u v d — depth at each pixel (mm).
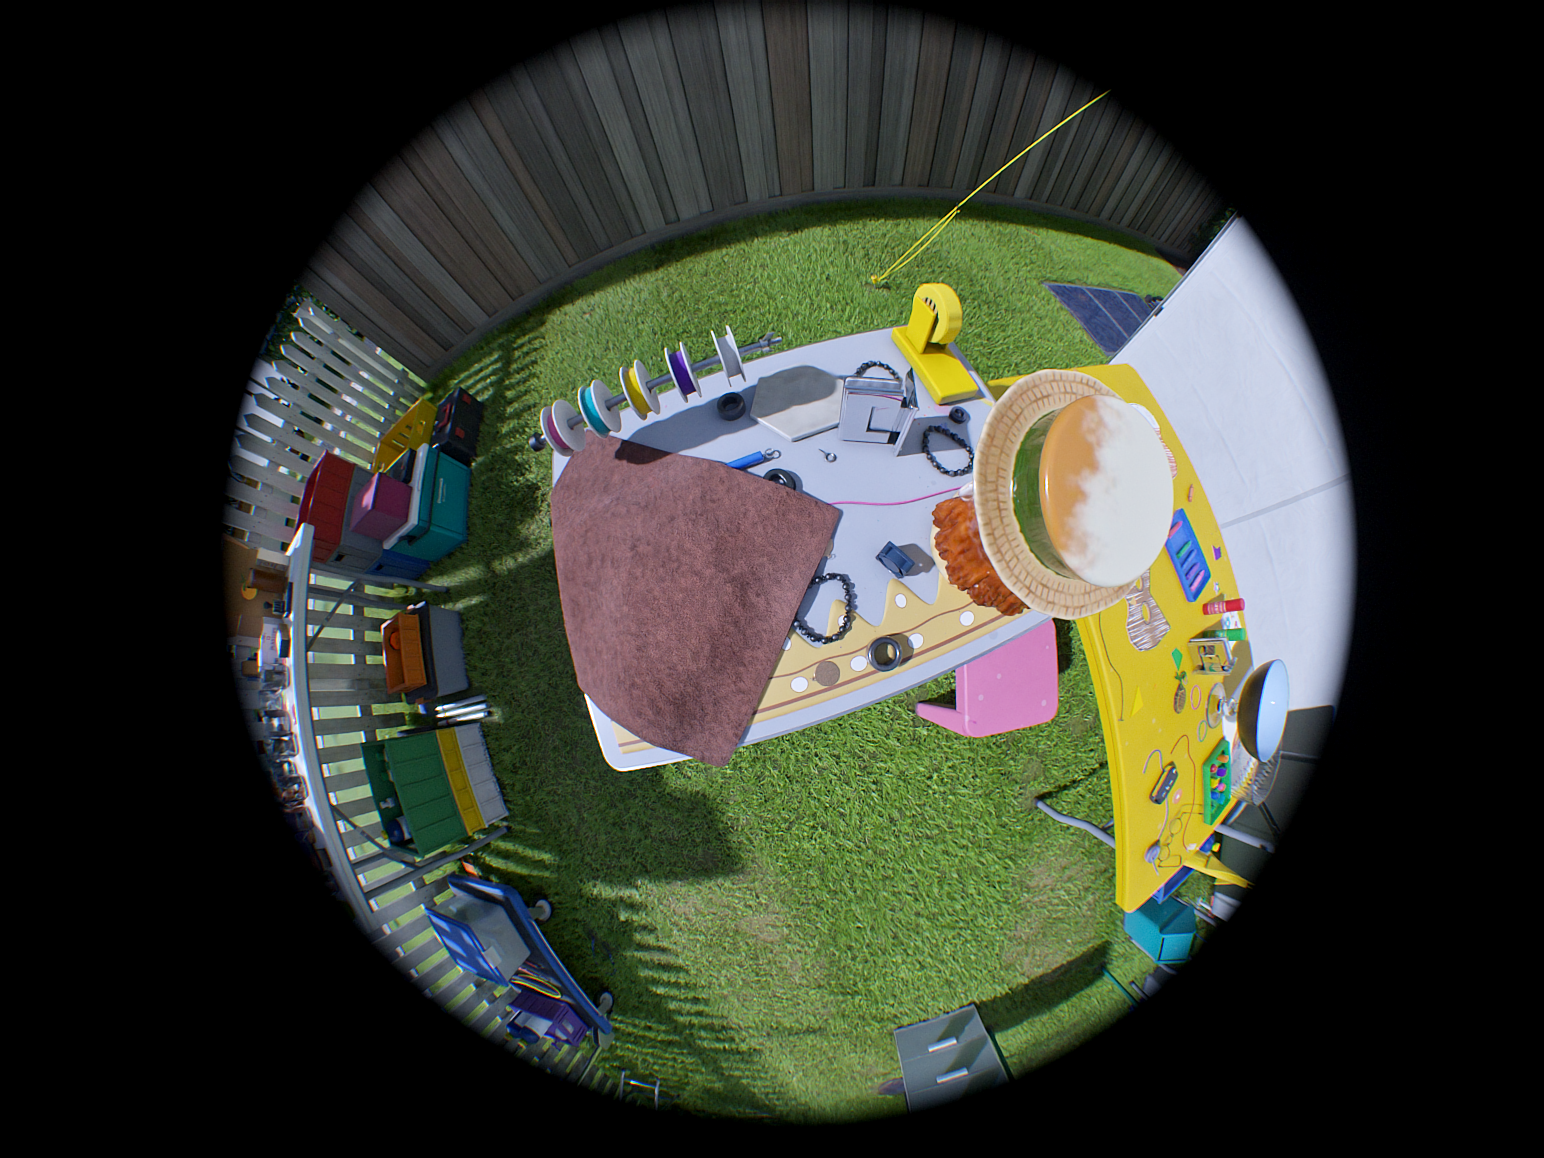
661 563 325
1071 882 627
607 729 308
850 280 1217
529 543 1051
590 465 375
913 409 271
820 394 367
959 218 1360
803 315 1184
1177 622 380
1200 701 335
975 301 1181
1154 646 378
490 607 991
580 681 317
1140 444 124
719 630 307
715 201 1240
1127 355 777
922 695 861
